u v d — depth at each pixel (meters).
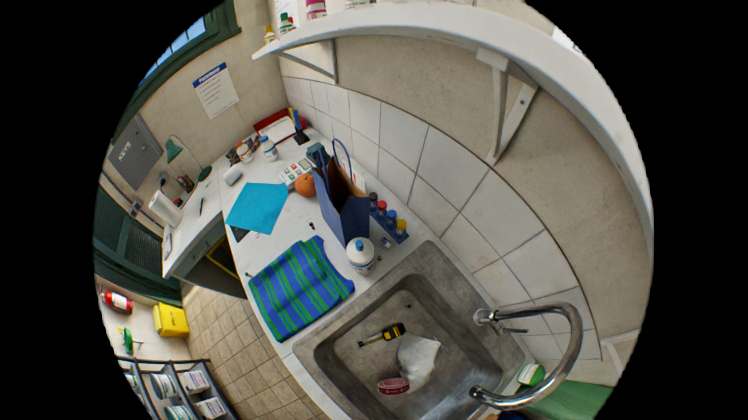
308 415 0.870
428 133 0.310
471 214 0.354
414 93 0.264
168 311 0.827
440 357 0.519
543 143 0.137
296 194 0.586
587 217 0.116
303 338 0.396
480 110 0.192
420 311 0.593
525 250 0.264
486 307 0.429
